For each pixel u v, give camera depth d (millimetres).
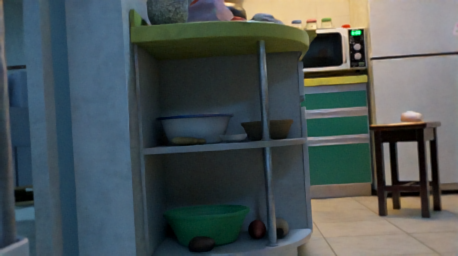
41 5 1249
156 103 1687
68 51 1342
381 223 2255
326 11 3701
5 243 267
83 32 1339
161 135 1744
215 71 1752
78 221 1338
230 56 1749
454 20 2992
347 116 3148
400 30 3010
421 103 3001
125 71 1333
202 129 1519
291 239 1569
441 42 2996
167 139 1592
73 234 1420
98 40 1337
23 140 3904
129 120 1353
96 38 1337
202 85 1755
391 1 3014
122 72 1333
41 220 1231
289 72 1737
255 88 1744
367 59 3144
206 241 1462
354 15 3445
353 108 3146
